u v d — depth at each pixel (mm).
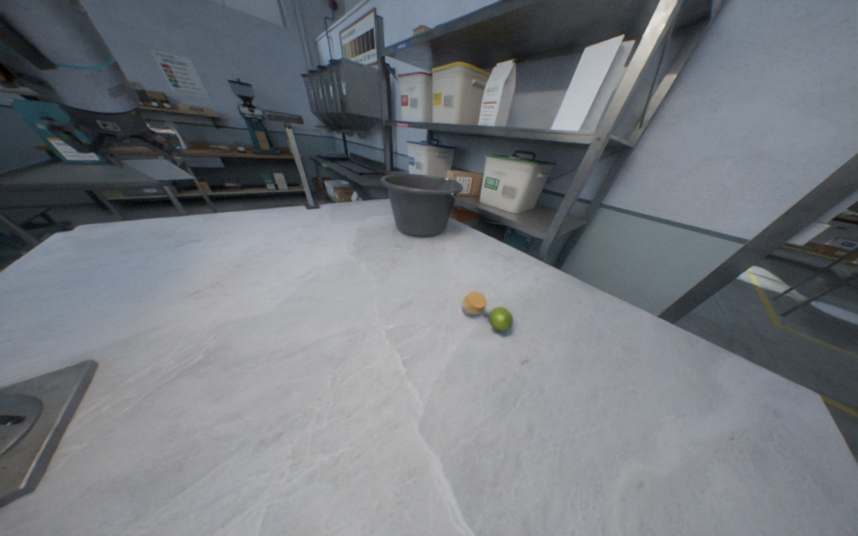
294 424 296
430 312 515
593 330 525
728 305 2086
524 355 438
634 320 577
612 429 336
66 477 233
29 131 2009
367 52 2022
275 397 322
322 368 368
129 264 542
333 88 1908
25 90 1905
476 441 303
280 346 394
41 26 225
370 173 2181
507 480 271
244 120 2842
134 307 432
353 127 2047
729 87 655
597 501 264
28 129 2002
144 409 292
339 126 2465
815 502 287
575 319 553
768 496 286
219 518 221
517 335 483
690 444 330
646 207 891
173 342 378
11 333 360
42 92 273
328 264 642
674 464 306
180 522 216
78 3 234
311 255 675
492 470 278
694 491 282
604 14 660
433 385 364
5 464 227
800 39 555
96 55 266
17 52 229
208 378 334
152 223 737
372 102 1862
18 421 252
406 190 703
